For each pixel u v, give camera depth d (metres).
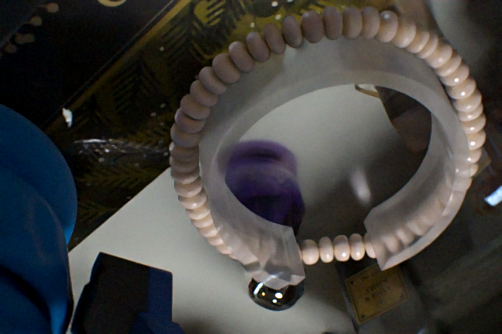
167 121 0.313
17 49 0.281
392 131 0.507
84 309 0.168
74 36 0.281
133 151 0.320
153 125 0.313
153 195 0.510
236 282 0.580
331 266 0.586
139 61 0.292
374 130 0.504
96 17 0.277
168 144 0.320
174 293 0.577
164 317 0.158
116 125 0.310
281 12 0.288
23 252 0.152
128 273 0.165
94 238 0.527
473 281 0.616
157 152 0.322
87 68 0.291
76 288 0.557
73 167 0.320
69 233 0.187
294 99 0.477
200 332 0.613
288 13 0.289
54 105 0.299
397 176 0.535
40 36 0.279
